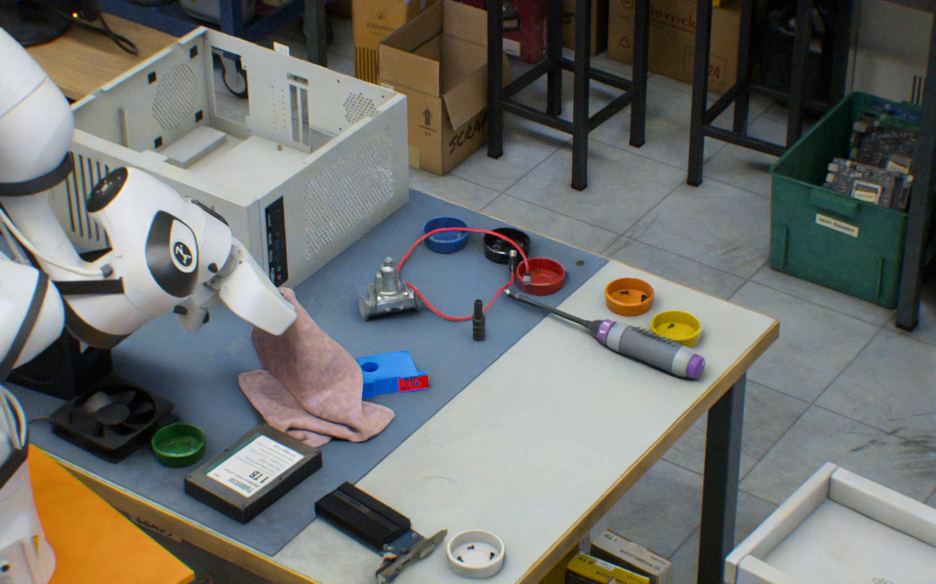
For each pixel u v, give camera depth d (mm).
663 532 4036
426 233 3387
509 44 5444
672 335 3179
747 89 5060
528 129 5190
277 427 2980
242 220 3135
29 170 2654
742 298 4631
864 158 4801
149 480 2927
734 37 5213
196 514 2871
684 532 4036
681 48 5318
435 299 3258
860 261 4573
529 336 3185
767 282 4678
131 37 3640
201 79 3594
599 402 3060
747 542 3109
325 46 5125
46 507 2840
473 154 5101
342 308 3240
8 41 2635
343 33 5574
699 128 4898
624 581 3401
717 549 3406
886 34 4901
